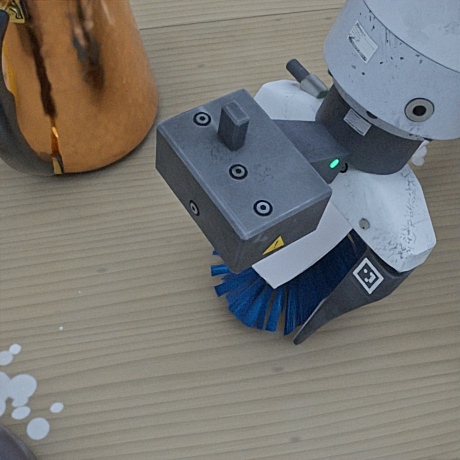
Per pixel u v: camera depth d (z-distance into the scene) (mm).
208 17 551
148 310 427
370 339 422
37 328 419
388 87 257
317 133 296
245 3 560
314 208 262
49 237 450
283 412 398
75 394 400
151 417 395
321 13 557
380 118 266
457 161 489
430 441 392
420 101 255
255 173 260
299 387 406
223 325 424
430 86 250
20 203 462
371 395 405
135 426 392
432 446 390
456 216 466
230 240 255
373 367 413
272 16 554
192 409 398
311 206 258
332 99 299
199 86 516
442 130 268
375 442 391
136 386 404
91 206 463
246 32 544
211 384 406
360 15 256
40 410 395
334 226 416
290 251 407
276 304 396
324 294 397
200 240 452
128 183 472
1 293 430
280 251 407
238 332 422
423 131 267
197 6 557
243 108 277
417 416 399
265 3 561
